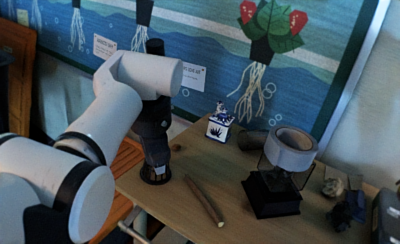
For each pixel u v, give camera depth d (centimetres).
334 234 57.1
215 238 51.6
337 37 68.8
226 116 80.2
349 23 65.6
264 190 59.7
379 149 75.5
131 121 35.1
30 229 16.6
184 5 89.2
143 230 70.9
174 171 66.7
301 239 54.6
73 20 123.0
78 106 152.5
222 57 90.1
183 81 102.6
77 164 21.9
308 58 75.5
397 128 70.3
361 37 65.4
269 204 57.3
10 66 160.2
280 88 83.9
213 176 67.8
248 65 86.4
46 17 134.5
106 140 29.7
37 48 151.8
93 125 29.4
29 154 21.5
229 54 88.3
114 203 90.1
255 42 82.0
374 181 80.0
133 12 101.8
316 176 75.5
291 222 58.5
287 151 48.7
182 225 52.9
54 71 152.9
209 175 67.9
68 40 131.2
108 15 109.4
